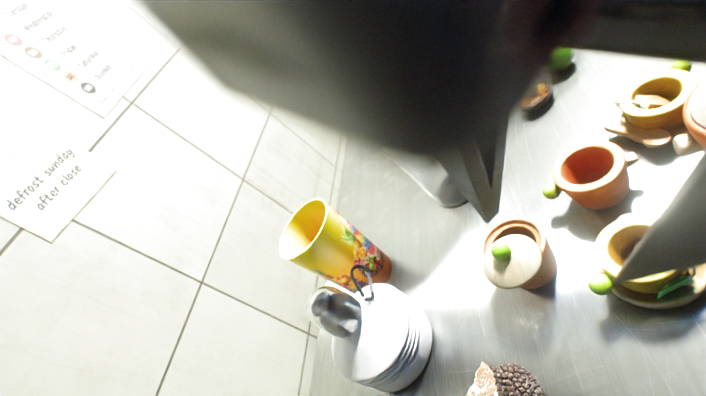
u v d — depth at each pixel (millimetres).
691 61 81
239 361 493
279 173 714
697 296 243
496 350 322
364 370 339
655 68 371
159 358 422
